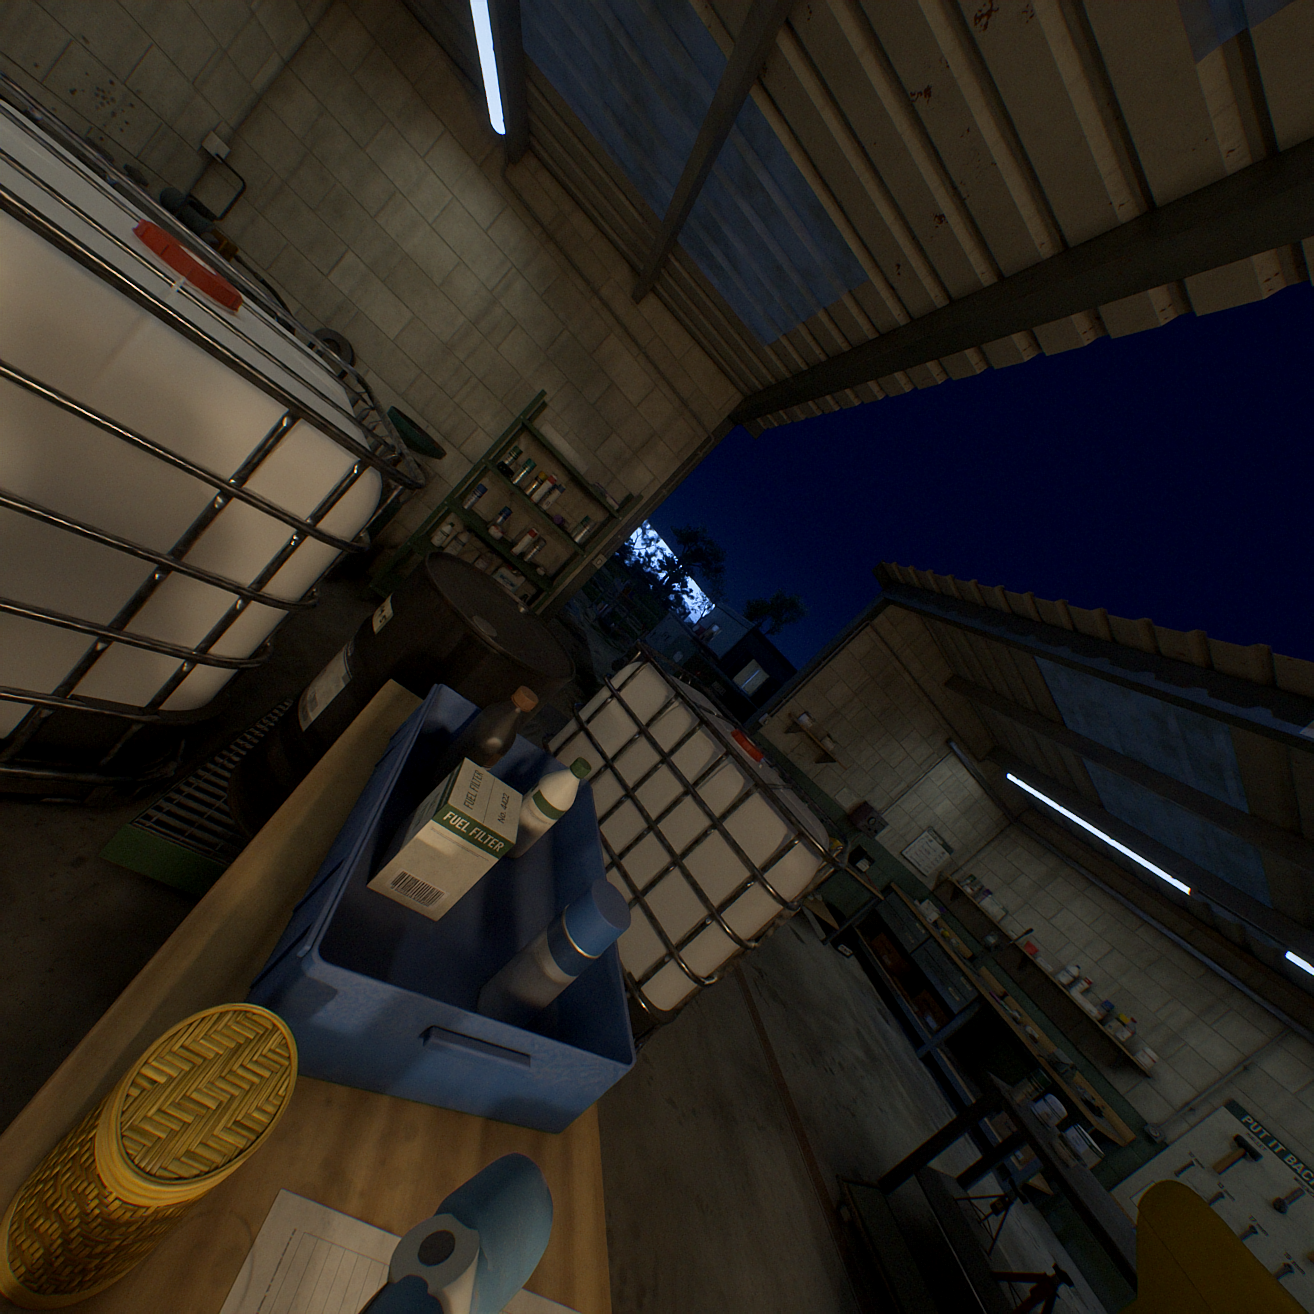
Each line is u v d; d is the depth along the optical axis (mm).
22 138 969
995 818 5410
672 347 3269
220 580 1010
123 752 1176
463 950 575
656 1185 1514
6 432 755
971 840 5448
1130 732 2965
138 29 1920
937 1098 3852
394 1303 78
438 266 2853
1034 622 2920
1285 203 841
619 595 9191
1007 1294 2127
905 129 1344
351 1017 371
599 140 2289
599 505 3516
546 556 3557
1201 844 3211
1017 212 1308
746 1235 1618
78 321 733
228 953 408
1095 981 4230
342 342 2757
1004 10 1017
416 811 619
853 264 1835
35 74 1787
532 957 518
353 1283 323
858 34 1246
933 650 4400
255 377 844
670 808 1783
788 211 1864
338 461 1047
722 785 1757
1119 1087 3771
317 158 2589
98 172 1822
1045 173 1195
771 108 1578
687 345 3285
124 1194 229
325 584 2797
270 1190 327
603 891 536
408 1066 406
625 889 1787
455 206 2777
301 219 2655
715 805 1741
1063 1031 4172
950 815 5225
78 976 946
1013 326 1380
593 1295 418
